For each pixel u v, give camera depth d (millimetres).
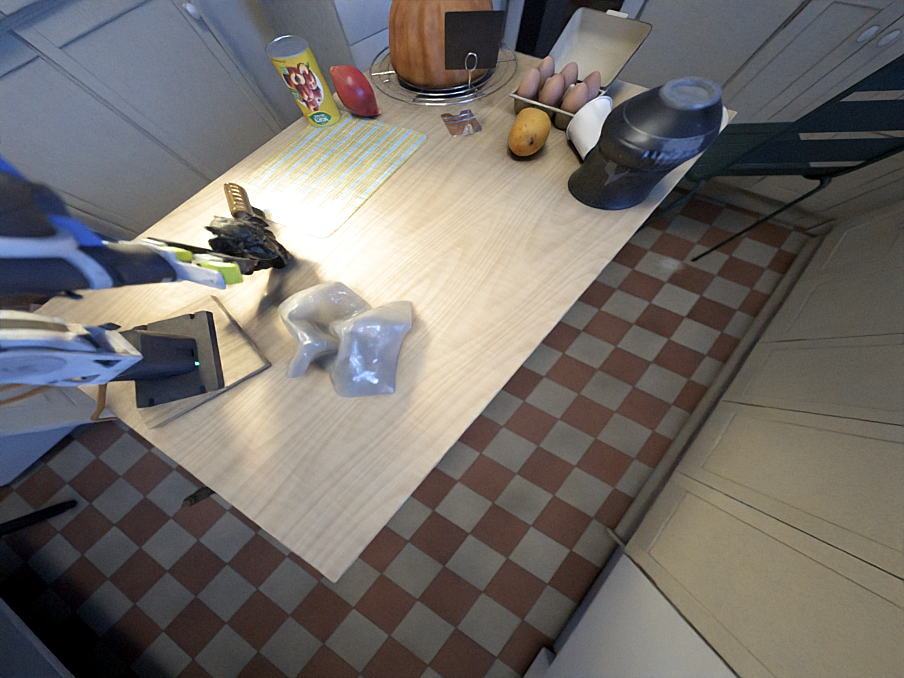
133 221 865
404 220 373
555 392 1006
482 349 313
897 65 398
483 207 372
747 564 548
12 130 595
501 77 423
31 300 1255
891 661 368
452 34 291
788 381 747
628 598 674
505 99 432
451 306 331
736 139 764
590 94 372
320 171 406
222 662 824
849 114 498
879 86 442
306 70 353
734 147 758
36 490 1003
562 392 1004
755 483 636
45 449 991
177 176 870
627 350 1037
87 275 180
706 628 525
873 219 907
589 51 392
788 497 573
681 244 1158
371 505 272
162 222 396
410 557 878
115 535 944
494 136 410
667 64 869
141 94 688
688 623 560
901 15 613
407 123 428
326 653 817
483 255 350
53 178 684
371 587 860
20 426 718
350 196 389
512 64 456
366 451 287
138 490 983
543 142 361
